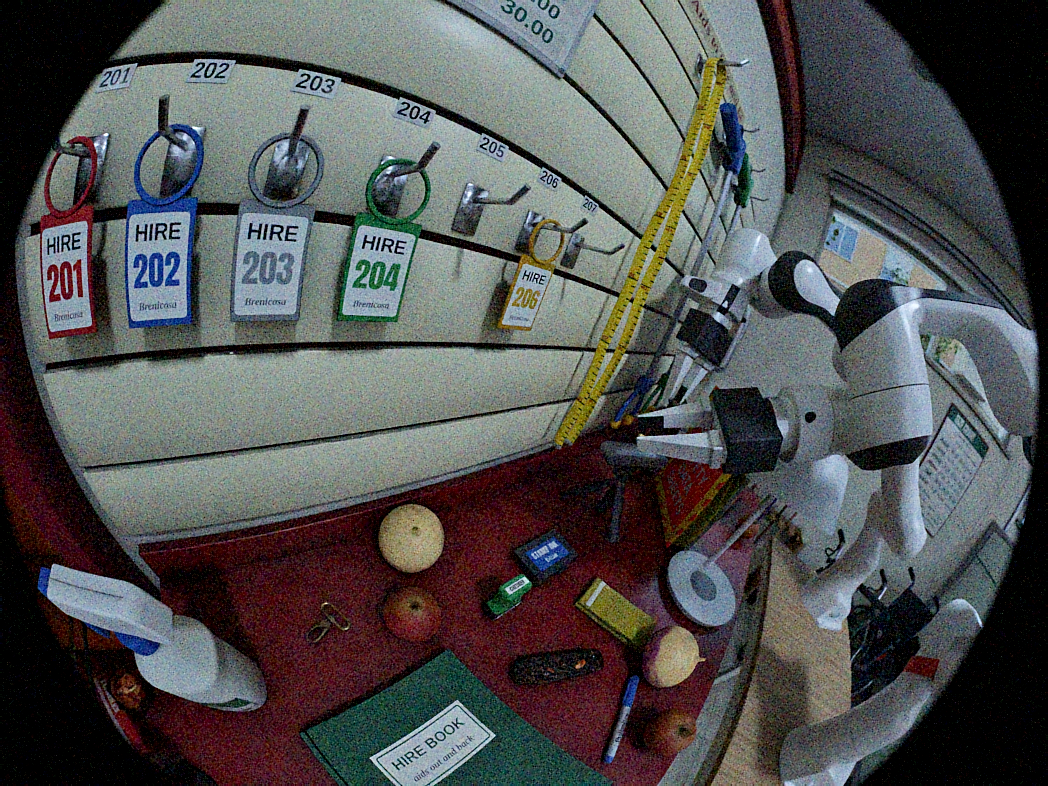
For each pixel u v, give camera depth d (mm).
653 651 292
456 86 156
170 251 86
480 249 274
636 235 420
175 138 53
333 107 120
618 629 353
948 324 84
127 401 105
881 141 478
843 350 191
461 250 252
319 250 175
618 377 637
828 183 969
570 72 190
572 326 424
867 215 842
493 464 538
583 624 367
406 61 123
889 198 636
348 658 228
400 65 123
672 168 365
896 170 534
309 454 255
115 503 104
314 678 188
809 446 224
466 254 257
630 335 447
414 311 257
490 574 407
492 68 158
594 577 453
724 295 429
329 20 72
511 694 252
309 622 243
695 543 594
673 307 647
